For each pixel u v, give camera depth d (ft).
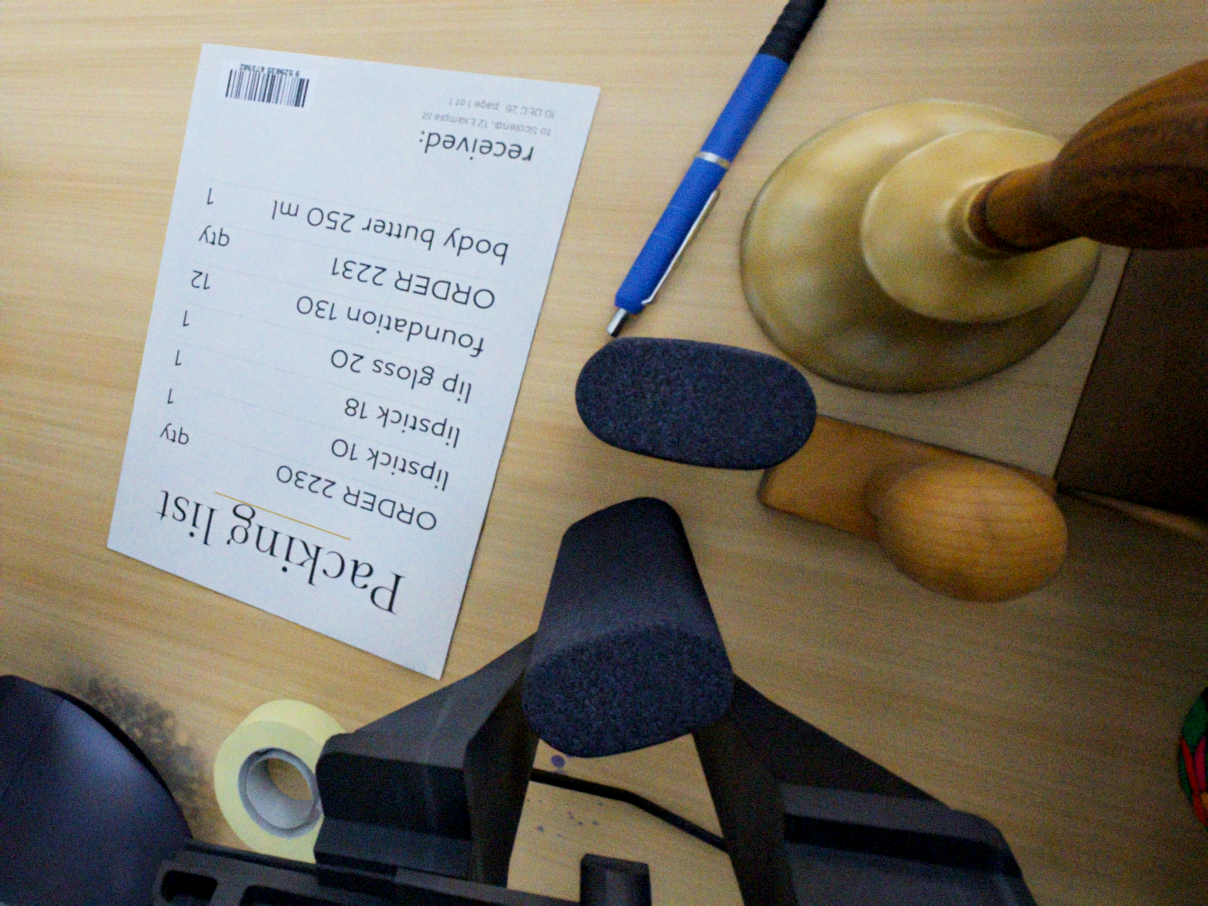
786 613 0.816
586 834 0.909
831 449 0.744
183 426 1.075
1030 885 0.752
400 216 0.940
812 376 0.793
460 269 0.917
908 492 0.592
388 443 0.964
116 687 1.154
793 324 0.769
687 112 0.821
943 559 0.567
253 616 1.058
